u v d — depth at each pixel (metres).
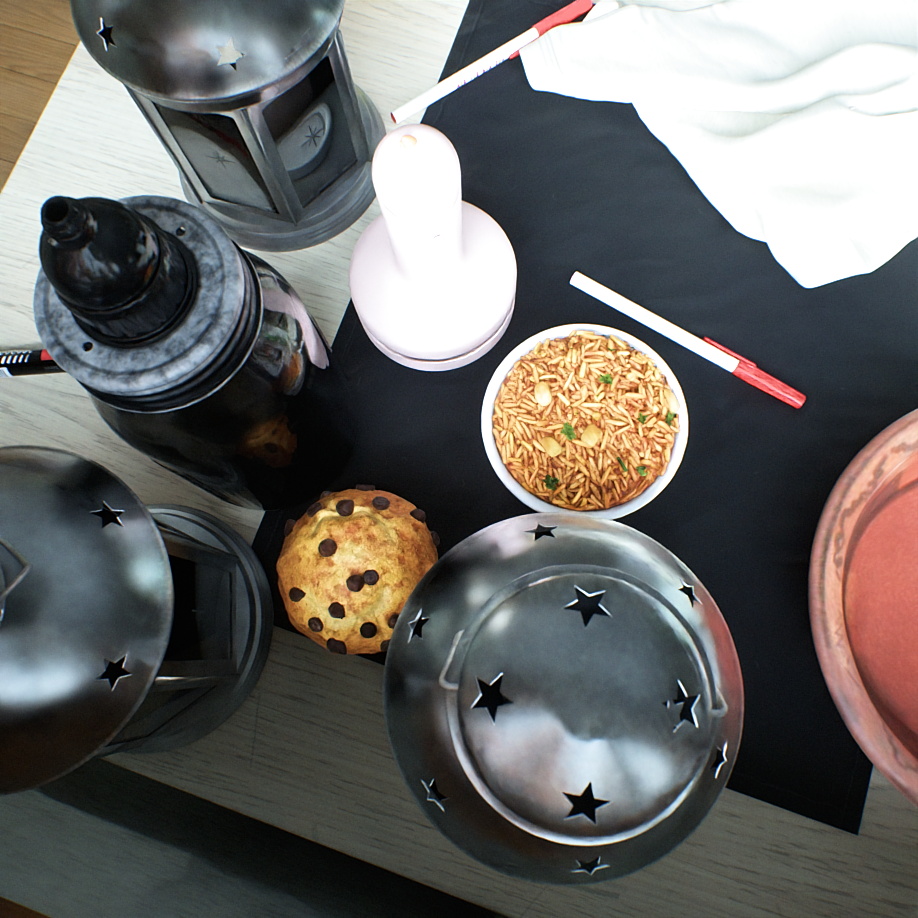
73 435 0.434
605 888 0.373
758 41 0.471
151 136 0.476
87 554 0.262
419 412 0.430
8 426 0.436
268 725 0.395
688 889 0.372
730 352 0.426
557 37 0.466
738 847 0.376
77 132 0.479
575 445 0.353
